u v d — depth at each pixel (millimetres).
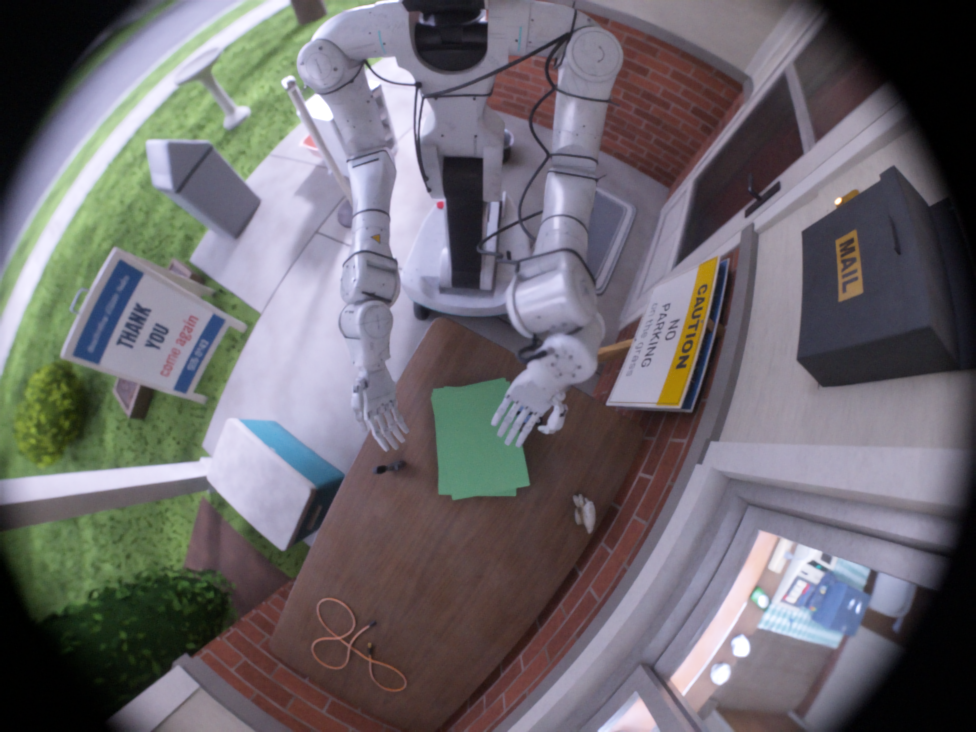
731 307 549
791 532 268
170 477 963
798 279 372
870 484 149
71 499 471
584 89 337
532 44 293
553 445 690
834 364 220
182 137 1935
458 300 1183
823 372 244
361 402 521
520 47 300
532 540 656
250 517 1017
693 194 1135
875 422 171
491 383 685
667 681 294
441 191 726
